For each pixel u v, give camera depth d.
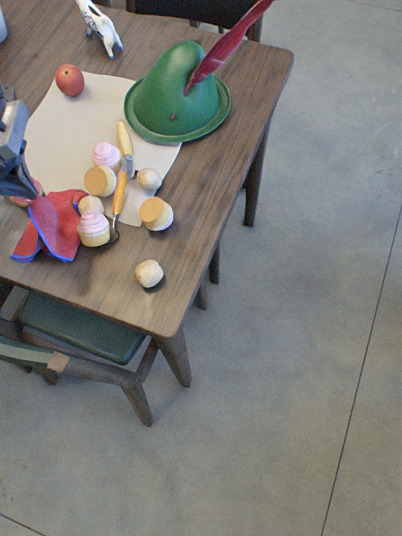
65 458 1.435
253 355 1.553
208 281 1.676
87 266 0.877
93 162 0.936
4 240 0.908
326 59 2.135
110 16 1.182
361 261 1.689
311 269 1.682
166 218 0.866
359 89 2.049
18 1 1.221
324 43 2.181
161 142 0.999
